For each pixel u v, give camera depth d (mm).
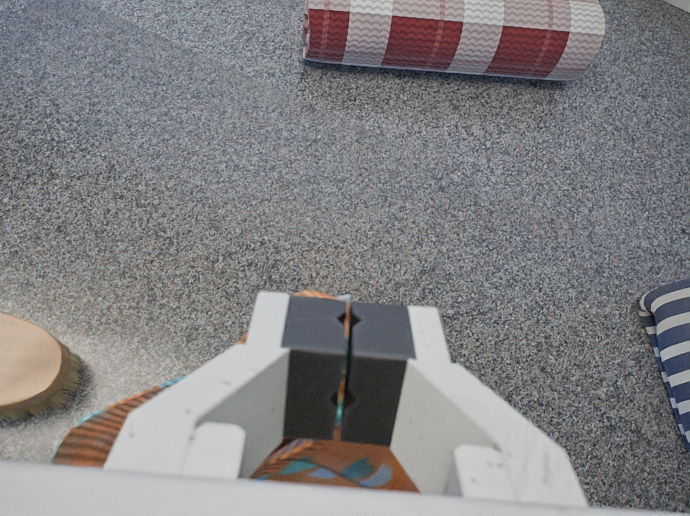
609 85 536
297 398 88
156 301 399
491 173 480
